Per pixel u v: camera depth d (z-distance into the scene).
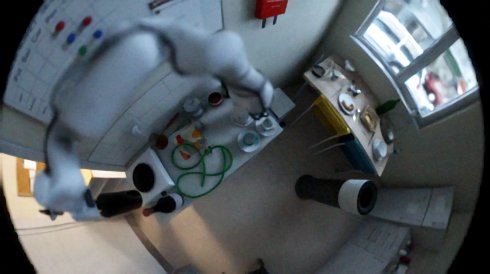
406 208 0.739
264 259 1.335
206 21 0.354
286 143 1.645
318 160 1.605
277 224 1.442
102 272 0.390
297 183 1.527
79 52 0.121
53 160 0.083
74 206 0.131
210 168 0.690
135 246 1.021
